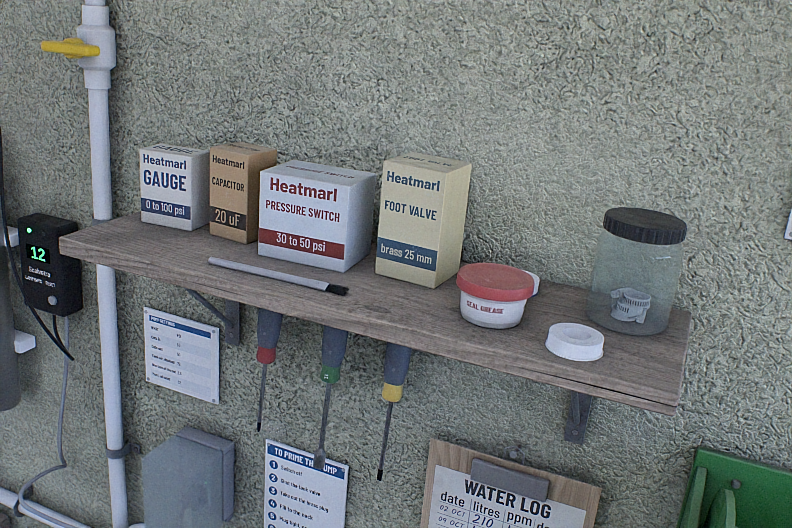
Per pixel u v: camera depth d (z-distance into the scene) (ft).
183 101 3.351
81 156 3.691
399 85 2.928
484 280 2.419
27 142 3.809
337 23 2.960
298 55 3.063
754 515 2.793
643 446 2.943
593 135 2.688
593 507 3.019
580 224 2.801
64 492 4.524
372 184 2.870
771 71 2.410
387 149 3.030
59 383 4.240
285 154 3.217
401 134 2.984
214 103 3.291
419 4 2.808
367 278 2.743
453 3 2.752
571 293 2.775
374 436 3.454
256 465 3.805
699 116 2.530
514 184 2.860
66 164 3.746
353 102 3.030
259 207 2.815
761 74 2.424
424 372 3.255
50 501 4.610
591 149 2.705
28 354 4.283
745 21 2.398
